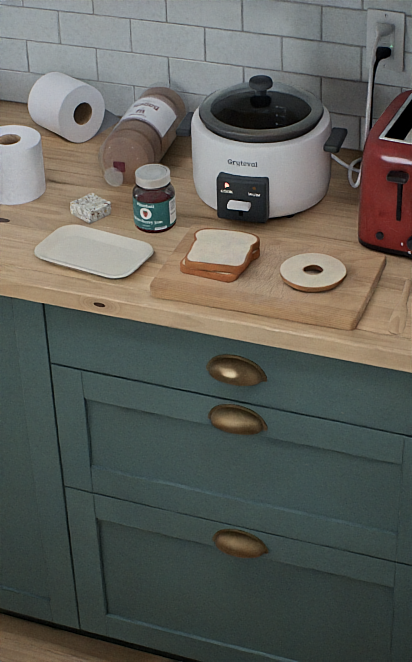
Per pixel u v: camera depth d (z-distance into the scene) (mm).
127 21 2754
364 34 2593
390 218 2371
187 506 2556
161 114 2677
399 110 2432
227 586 2641
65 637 2972
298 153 2440
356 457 2369
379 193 2357
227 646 2720
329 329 2242
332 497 2434
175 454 2510
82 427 2544
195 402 2419
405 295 2296
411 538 2410
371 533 2436
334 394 2305
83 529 2685
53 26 2818
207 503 2534
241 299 2282
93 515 2655
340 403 2310
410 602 2489
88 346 2437
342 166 2680
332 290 2296
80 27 2798
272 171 2444
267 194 2452
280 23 2641
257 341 2273
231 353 2335
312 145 2452
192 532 2587
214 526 2559
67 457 2598
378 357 2206
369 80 2523
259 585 2610
